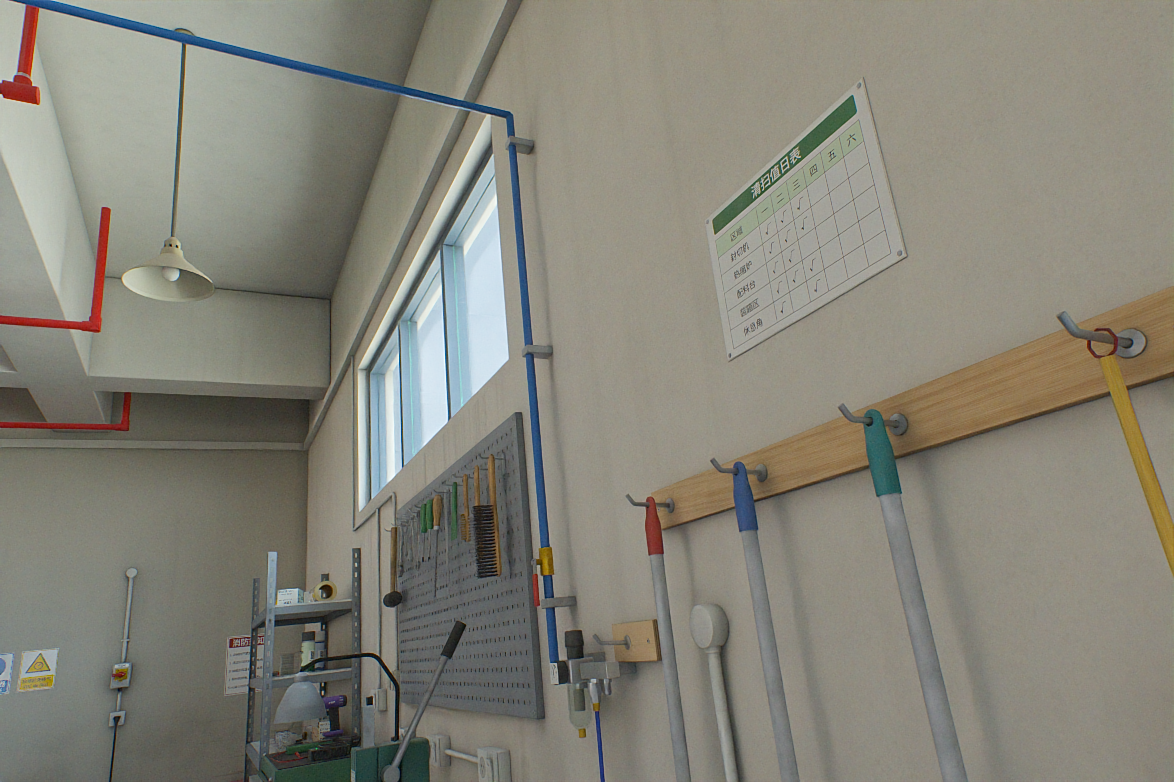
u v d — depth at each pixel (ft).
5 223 10.371
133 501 19.052
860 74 3.246
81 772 17.040
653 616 4.521
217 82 11.373
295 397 18.121
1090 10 2.412
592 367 5.413
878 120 3.142
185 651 18.534
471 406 7.945
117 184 13.460
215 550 19.482
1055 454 2.427
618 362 5.064
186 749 17.953
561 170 6.083
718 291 4.068
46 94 11.052
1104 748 2.273
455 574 7.944
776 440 3.604
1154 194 2.218
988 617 2.605
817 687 3.300
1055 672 2.402
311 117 12.259
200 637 18.754
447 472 8.404
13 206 10.030
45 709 17.110
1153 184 2.222
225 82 11.386
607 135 5.371
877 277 3.101
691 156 4.384
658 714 4.425
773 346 3.655
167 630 18.511
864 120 3.200
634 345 4.879
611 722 4.924
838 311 3.285
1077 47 2.439
